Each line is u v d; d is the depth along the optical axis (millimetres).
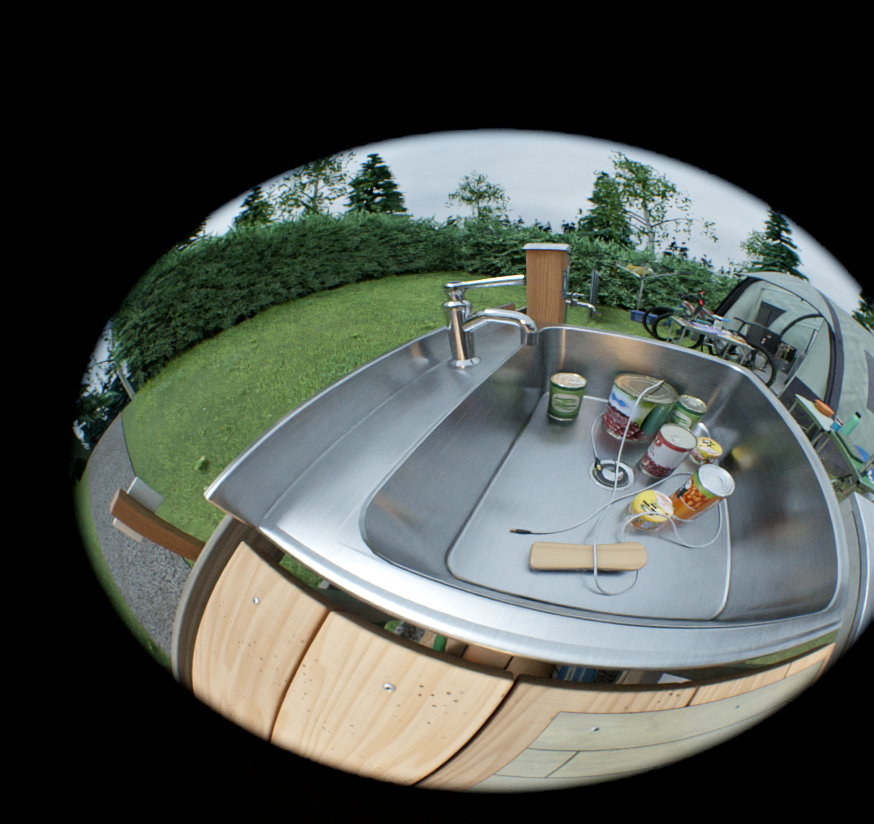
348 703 58
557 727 51
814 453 189
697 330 1453
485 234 4229
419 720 56
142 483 223
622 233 7298
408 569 141
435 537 303
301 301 2421
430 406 263
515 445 516
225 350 1435
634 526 368
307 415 186
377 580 132
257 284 1861
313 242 1941
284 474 179
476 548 360
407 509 232
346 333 1862
